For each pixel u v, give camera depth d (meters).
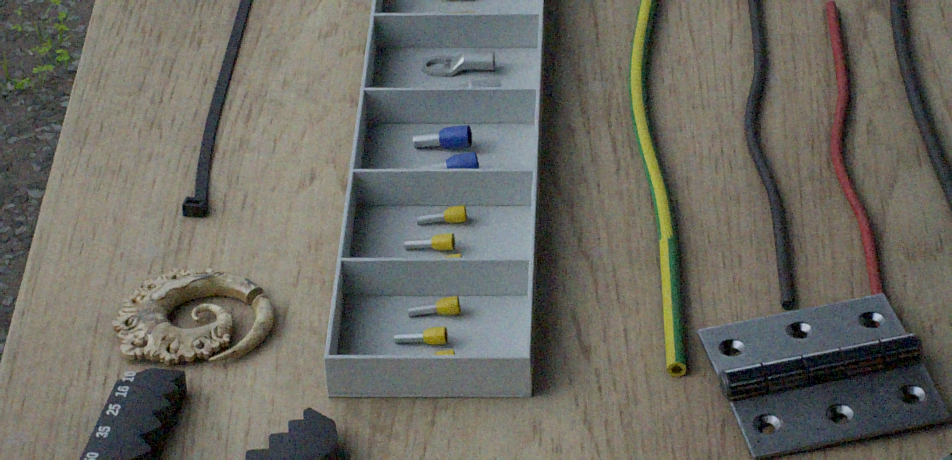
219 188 1.113
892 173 1.105
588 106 1.153
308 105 1.161
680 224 1.082
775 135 1.130
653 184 1.094
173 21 1.220
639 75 1.159
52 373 1.018
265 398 1.002
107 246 1.082
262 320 1.028
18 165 2.518
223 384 1.009
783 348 1.006
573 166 1.117
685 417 0.985
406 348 1.020
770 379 0.985
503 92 1.131
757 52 1.175
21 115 2.586
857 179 1.103
